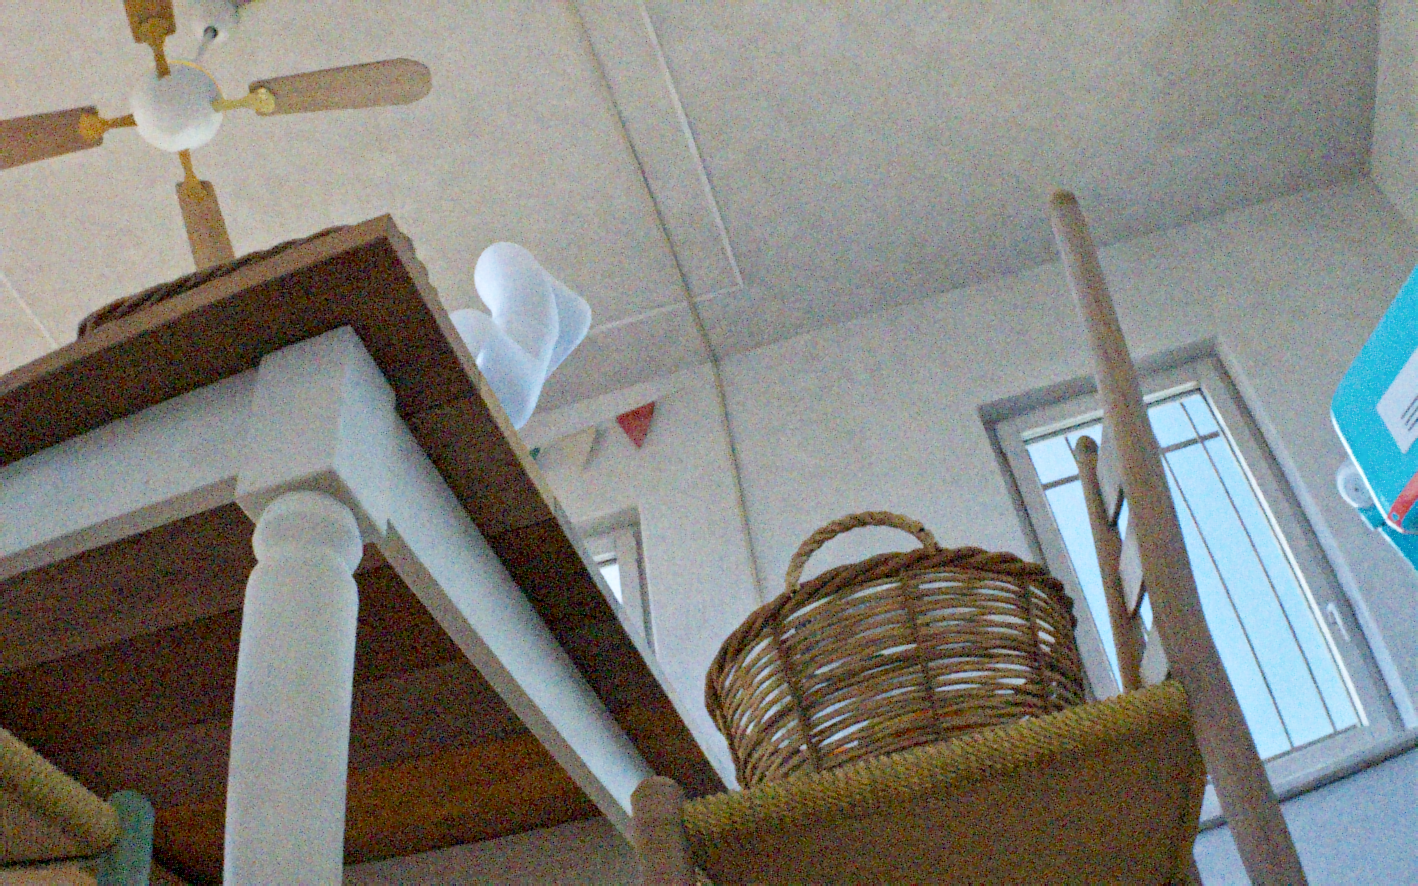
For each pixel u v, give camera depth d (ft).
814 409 11.969
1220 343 11.103
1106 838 2.727
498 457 2.964
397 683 3.650
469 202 10.902
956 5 9.996
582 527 11.986
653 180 11.014
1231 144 11.428
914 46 10.272
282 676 2.002
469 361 2.784
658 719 3.995
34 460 2.694
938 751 2.360
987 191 11.579
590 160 10.756
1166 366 11.373
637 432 12.319
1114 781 2.469
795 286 12.191
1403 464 5.223
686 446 12.132
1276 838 2.019
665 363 12.742
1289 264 11.408
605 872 4.321
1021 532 10.357
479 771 4.124
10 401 2.583
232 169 10.200
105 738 3.734
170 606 3.236
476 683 3.699
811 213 11.531
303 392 2.467
